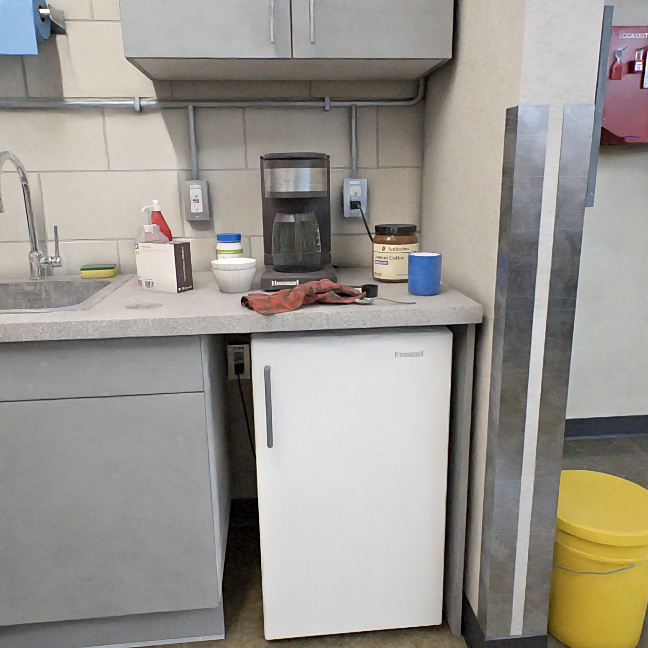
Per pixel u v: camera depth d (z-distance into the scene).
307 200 1.577
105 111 1.676
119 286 1.568
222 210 1.775
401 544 1.458
